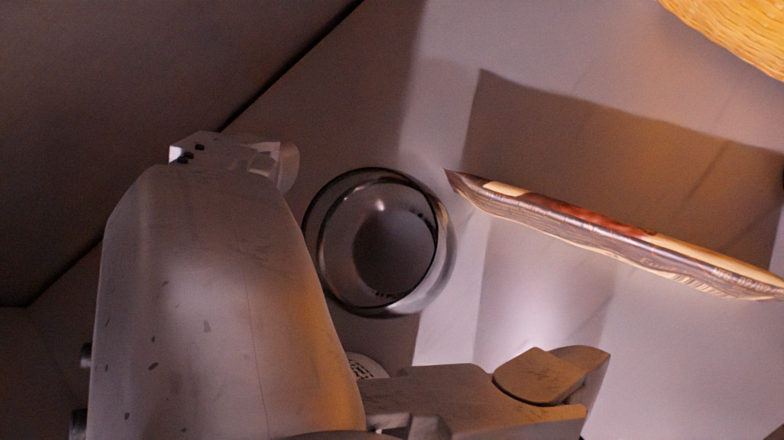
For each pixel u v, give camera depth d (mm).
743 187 318
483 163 359
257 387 74
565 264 334
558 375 126
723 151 325
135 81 330
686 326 312
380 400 102
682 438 302
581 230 284
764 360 300
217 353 76
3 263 379
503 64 368
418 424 101
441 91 376
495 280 343
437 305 349
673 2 318
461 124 368
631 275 324
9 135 303
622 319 321
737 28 281
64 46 283
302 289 92
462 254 351
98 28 288
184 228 92
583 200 339
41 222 372
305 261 99
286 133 399
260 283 87
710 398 303
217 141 166
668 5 326
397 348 350
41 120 309
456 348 341
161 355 74
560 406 114
